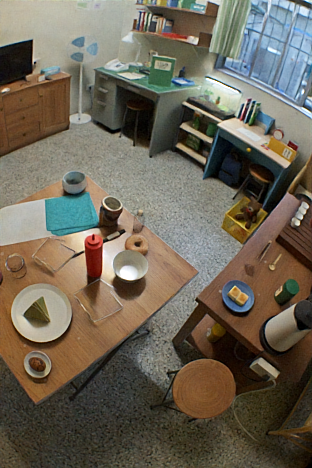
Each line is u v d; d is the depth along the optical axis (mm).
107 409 1107
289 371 803
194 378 915
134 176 2413
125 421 1072
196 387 888
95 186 1149
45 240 902
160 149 2691
